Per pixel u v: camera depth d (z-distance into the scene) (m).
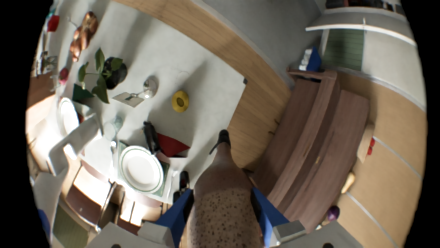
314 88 1.260
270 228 0.063
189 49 0.461
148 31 0.374
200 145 0.609
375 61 0.634
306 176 1.068
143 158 0.513
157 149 0.450
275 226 0.057
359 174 0.760
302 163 0.955
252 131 1.611
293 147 1.340
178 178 0.623
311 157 0.987
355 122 0.723
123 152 0.453
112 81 0.315
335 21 0.953
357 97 0.727
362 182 0.696
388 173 0.392
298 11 1.284
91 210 0.461
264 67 1.393
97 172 0.657
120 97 0.235
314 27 1.241
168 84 0.475
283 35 1.338
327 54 1.438
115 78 0.317
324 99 0.902
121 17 0.298
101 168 0.438
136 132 0.478
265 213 0.075
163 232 0.052
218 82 0.546
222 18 1.069
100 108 0.372
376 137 0.636
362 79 0.881
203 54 0.486
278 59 1.421
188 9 0.937
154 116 0.491
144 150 0.492
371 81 0.742
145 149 0.491
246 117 1.516
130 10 0.306
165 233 0.051
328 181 0.846
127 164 0.486
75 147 0.208
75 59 0.207
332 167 0.852
